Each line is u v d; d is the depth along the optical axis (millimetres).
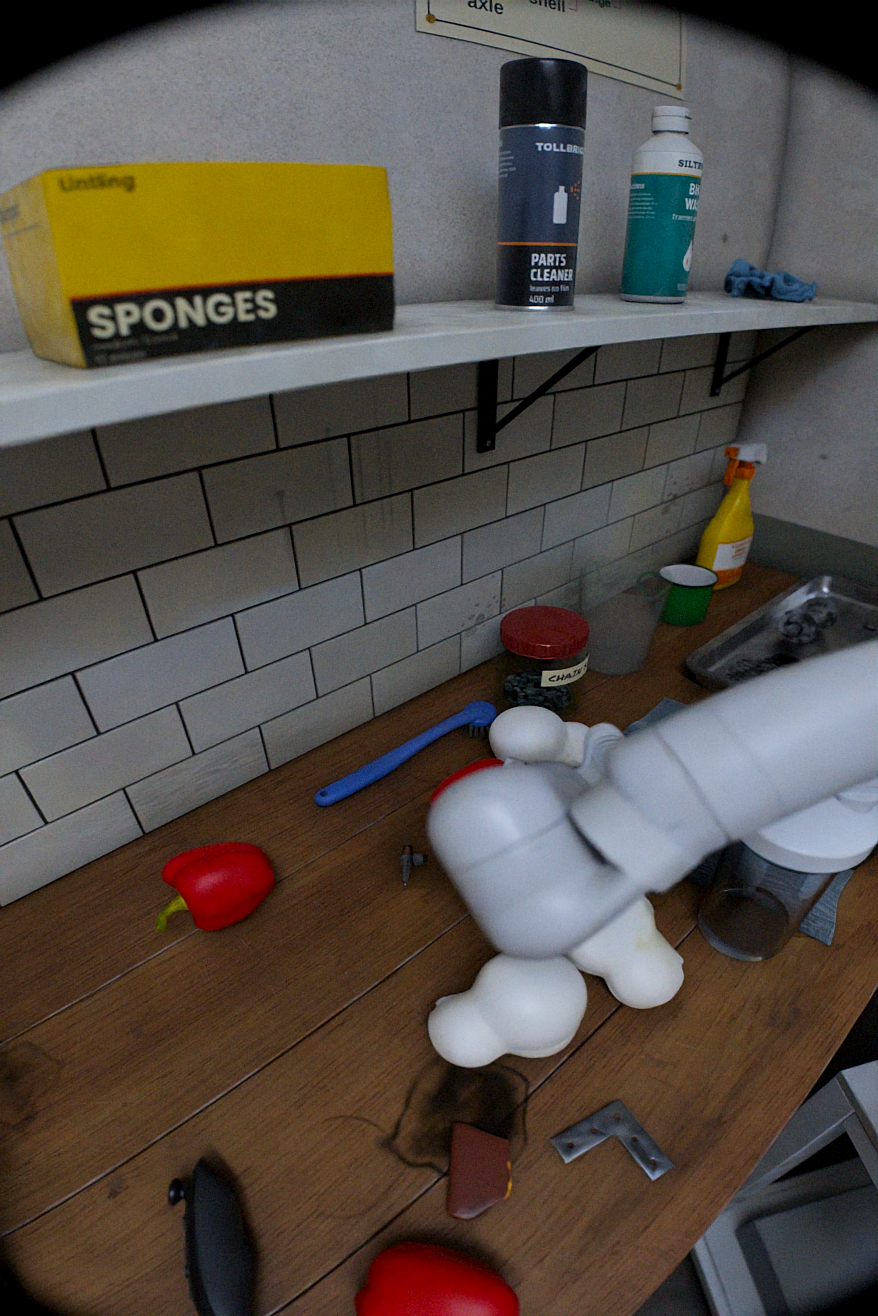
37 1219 391
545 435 817
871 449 1019
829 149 834
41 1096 467
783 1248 820
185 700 648
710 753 290
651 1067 491
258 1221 402
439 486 739
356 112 482
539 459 832
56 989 545
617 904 301
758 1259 841
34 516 476
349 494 662
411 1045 510
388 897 630
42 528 484
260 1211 408
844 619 1062
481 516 809
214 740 695
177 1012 531
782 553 1209
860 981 543
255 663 683
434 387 668
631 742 318
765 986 544
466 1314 308
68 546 503
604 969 513
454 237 604
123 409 300
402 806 732
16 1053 495
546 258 503
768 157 858
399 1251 350
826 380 1016
